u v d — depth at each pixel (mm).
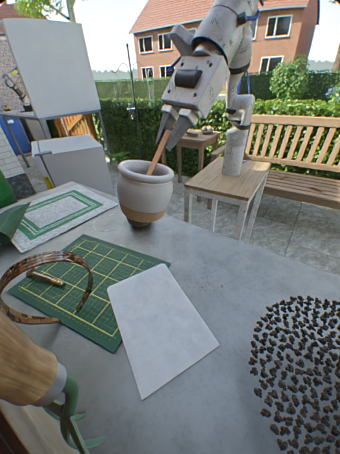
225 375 305
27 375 88
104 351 339
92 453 246
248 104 790
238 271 463
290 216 2110
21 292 437
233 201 845
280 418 219
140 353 332
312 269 461
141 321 372
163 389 295
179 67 356
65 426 138
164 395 289
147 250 532
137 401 285
